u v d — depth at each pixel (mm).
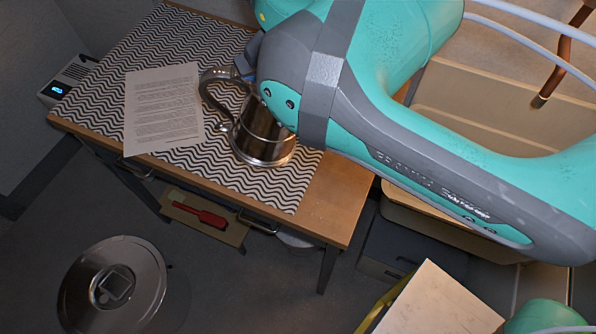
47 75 1612
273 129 578
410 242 1408
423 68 1009
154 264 1274
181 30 1136
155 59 1071
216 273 1615
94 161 1899
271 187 862
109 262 1274
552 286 948
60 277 1598
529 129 1004
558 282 929
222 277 1606
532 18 242
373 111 221
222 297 1564
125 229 1713
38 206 1767
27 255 1646
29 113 1598
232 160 898
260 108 552
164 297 1229
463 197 214
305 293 1576
